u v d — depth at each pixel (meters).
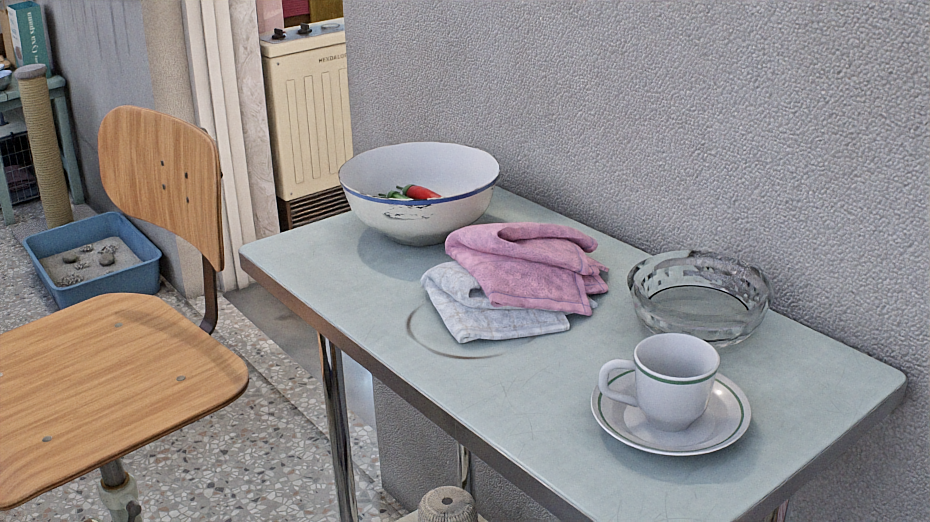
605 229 0.981
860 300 0.741
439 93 1.153
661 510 0.577
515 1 0.983
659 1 0.821
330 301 0.843
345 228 0.989
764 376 0.711
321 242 0.959
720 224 0.847
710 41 0.789
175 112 2.154
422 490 1.547
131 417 1.100
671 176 0.880
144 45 2.055
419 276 0.883
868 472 0.781
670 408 0.623
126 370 1.198
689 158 0.854
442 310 0.801
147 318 1.325
